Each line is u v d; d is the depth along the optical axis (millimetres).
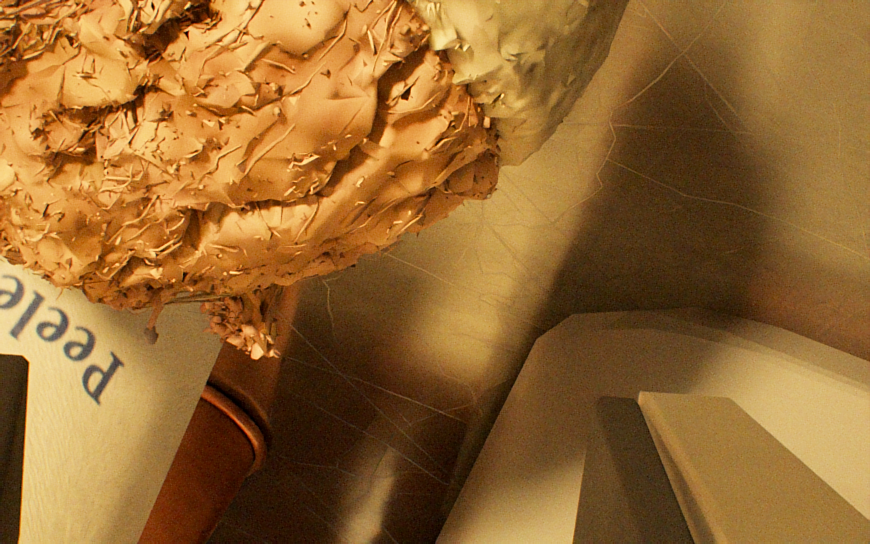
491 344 349
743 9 259
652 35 268
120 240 182
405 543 431
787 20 258
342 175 181
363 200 183
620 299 325
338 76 171
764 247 300
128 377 248
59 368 239
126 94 169
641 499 89
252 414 402
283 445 409
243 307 207
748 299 313
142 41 166
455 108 179
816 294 306
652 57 272
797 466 91
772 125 276
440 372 363
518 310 337
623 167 295
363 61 172
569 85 188
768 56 265
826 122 272
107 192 176
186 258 186
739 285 311
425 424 382
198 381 264
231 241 183
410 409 379
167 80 169
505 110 182
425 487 405
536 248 320
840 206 286
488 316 342
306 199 180
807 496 88
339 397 384
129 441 248
